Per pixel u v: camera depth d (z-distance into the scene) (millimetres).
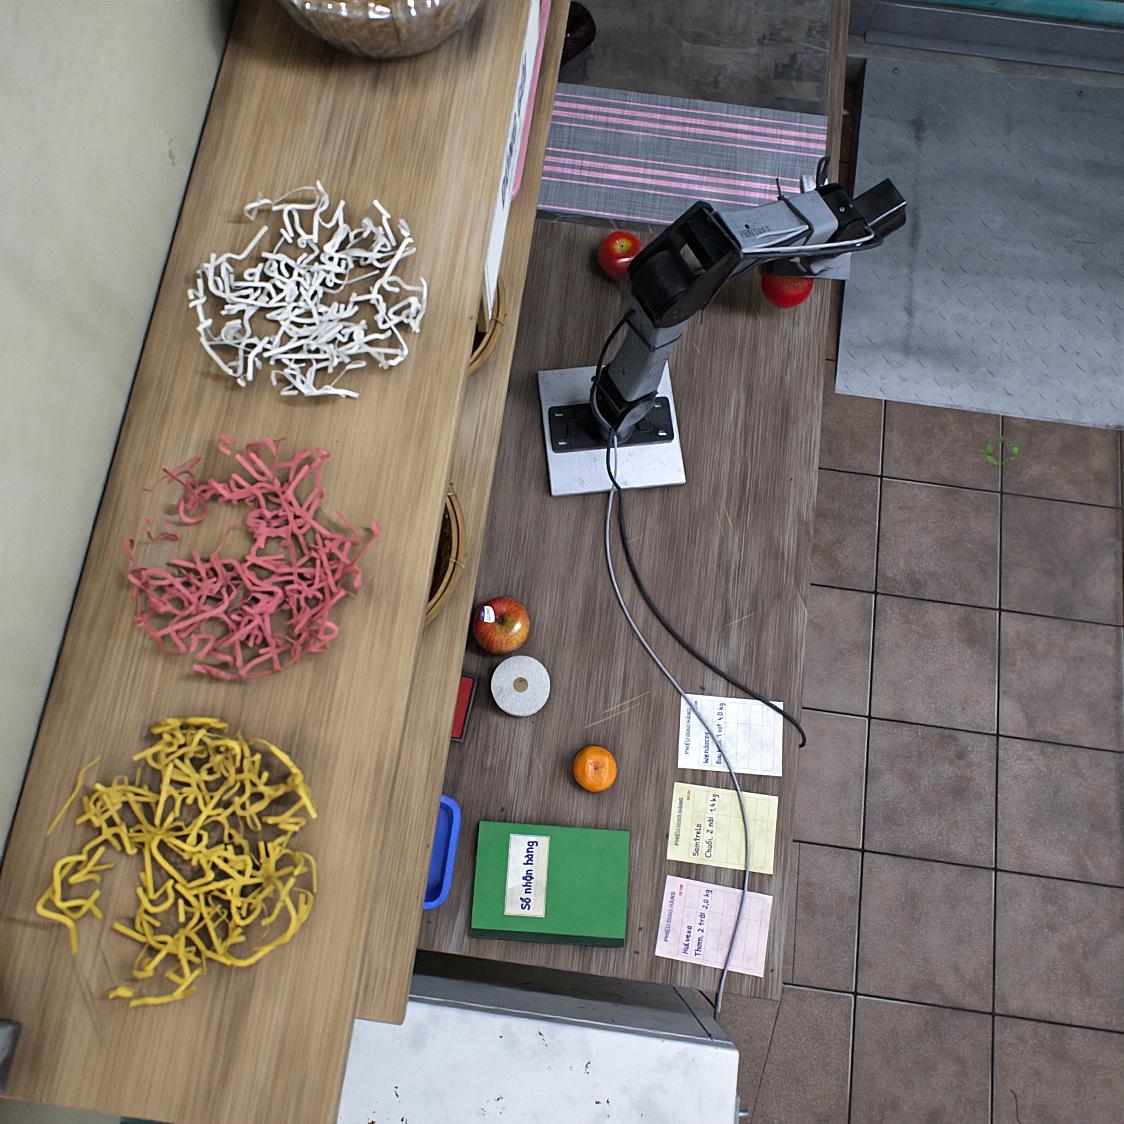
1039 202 2498
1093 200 2498
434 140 749
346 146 747
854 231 1172
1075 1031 2041
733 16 1688
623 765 1351
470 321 709
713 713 1370
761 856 1320
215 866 608
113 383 670
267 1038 582
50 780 620
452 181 740
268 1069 578
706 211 1058
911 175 2510
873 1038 2032
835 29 1684
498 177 743
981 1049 2029
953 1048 2029
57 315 590
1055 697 2225
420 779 934
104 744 626
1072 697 2226
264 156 744
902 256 2474
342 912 602
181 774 616
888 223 1238
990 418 2406
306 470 663
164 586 647
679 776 1348
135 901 602
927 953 2077
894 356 2432
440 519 679
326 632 647
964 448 2384
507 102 759
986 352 2434
